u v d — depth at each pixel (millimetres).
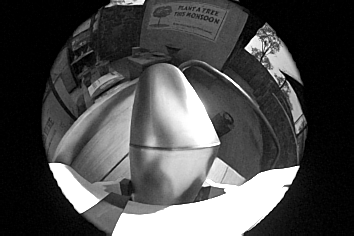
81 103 872
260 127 1800
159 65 94
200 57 1491
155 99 55
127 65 1762
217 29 780
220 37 893
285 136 586
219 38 923
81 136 111
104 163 133
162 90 60
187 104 54
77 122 93
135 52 826
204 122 50
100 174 113
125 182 56
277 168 455
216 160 204
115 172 132
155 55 989
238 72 5187
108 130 179
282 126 800
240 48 3553
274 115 1282
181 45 1505
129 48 1931
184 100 56
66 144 62
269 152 989
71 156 79
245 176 866
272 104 1510
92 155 129
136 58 881
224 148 1095
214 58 1319
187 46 1452
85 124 114
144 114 51
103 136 166
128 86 178
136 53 846
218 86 2149
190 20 867
